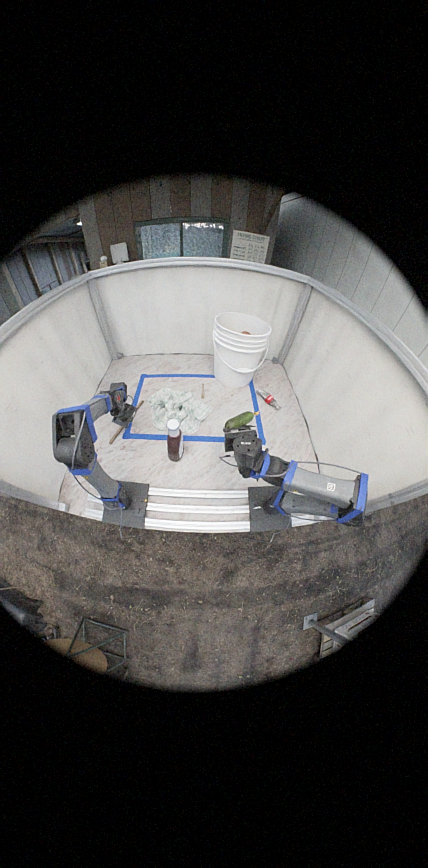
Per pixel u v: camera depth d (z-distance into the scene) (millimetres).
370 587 811
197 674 567
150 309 897
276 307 833
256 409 931
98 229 674
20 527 1145
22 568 911
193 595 1021
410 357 222
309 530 1263
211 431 855
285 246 1035
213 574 1117
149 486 710
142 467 754
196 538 1279
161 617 900
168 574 1112
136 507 611
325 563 1074
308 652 577
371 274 375
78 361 783
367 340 405
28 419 493
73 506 640
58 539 1166
